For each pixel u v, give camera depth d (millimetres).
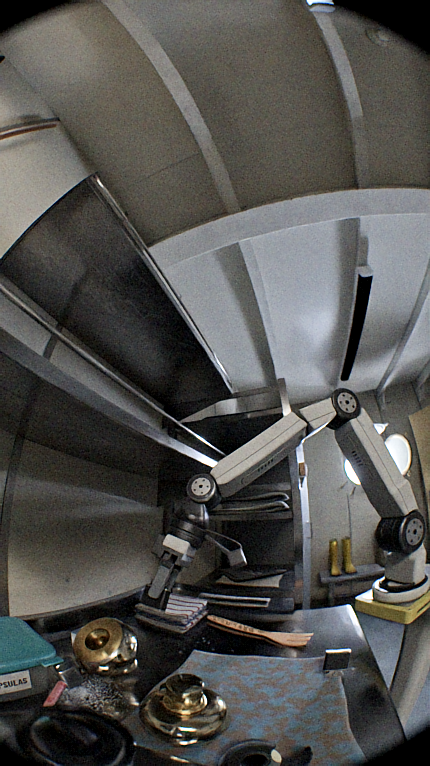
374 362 1917
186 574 831
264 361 1998
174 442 377
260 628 379
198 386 798
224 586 804
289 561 1098
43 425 291
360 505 1931
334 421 441
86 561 437
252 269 1056
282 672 195
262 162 670
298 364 2020
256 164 682
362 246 838
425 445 1670
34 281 392
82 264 375
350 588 1540
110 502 575
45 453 429
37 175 405
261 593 536
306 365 2028
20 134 291
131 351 626
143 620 421
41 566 327
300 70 249
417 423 1817
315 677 158
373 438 380
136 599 507
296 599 485
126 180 747
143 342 592
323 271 1150
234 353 1910
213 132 566
